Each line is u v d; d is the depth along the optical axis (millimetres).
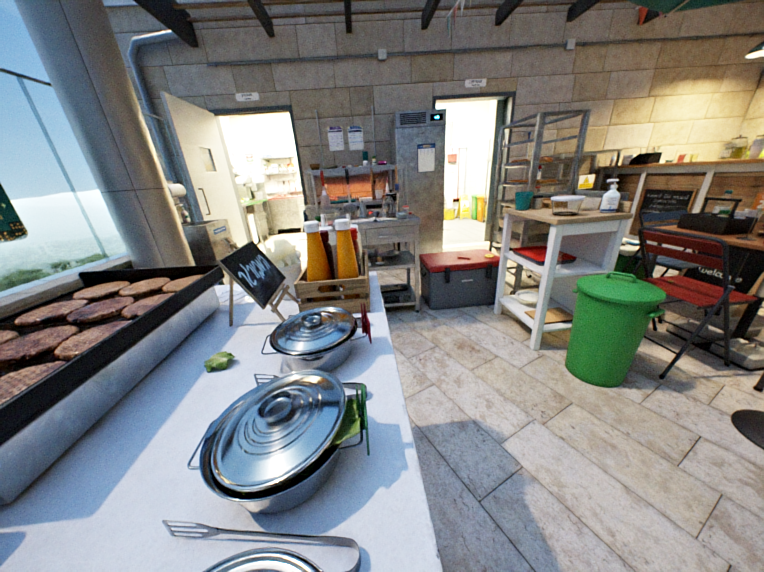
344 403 342
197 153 3034
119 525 311
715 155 4224
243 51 3294
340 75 3461
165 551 285
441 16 3312
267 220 6555
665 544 880
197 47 3246
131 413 468
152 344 574
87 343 470
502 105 3918
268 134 6376
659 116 3942
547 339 1951
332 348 508
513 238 2448
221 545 287
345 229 706
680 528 915
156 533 301
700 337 1635
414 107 3660
